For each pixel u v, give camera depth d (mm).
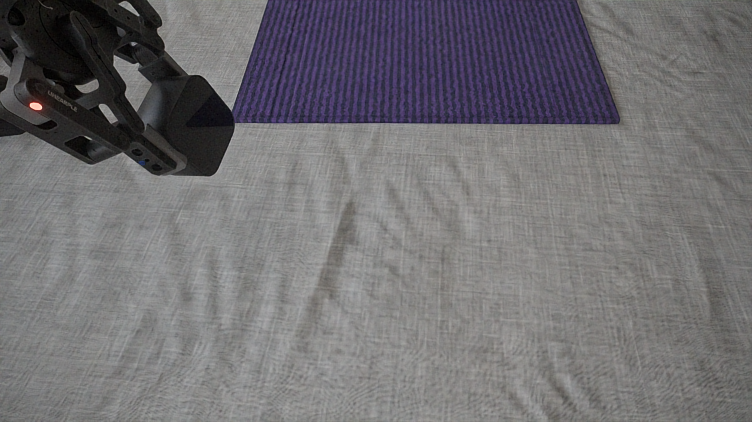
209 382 361
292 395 353
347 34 613
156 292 407
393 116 520
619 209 443
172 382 362
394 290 401
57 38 252
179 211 458
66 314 398
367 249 426
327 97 542
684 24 610
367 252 424
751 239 419
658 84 544
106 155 271
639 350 365
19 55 241
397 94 541
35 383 364
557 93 534
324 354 371
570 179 466
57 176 489
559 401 345
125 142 271
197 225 447
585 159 480
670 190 454
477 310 388
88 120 253
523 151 489
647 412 339
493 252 420
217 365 368
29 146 516
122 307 400
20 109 232
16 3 234
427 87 547
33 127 244
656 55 575
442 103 530
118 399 355
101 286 412
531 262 413
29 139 523
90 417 348
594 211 442
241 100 544
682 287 394
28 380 366
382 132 512
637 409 340
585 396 346
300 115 526
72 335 386
